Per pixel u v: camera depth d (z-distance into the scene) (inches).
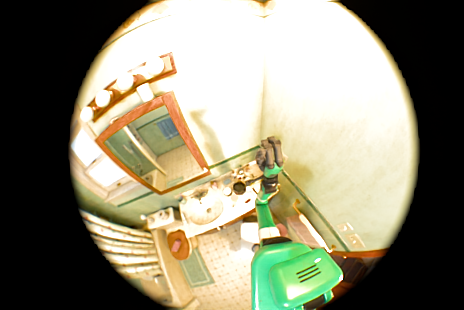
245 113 28.81
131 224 31.24
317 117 15.54
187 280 25.31
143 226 37.09
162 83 13.53
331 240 17.32
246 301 17.79
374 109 5.95
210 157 33.36
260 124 35.08
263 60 19.84
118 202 19.91
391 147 4.60
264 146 10.60
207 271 32.79
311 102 15.35
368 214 8.11
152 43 7.29
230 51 15.56
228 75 19.27
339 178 14.61
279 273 3.21
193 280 26.29
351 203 12.21
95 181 11.09
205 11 7.12
